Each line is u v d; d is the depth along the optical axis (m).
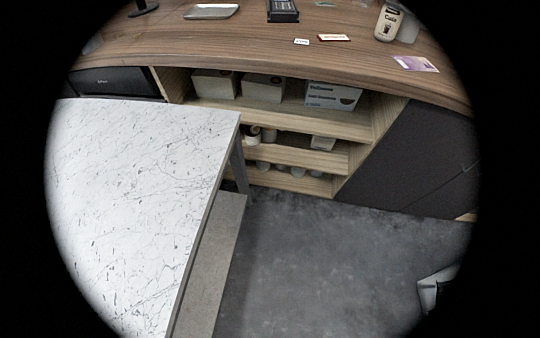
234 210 0.974
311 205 1.227
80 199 0.431
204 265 0.845
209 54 0.474
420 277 0.986
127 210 0.419
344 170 0.917
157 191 0.443
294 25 0.560
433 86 0.417
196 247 0.405
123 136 0.530
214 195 0.497
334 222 1.170
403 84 0.420
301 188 1.172
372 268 1.030
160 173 0.467
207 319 0.736
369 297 0.955
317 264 1.052
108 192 0.441
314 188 1.171
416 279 0.983
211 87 0.757
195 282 0.809
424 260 1.033
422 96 0.431
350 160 0.910
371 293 0.965
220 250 0.878
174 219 0.409
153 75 0.605
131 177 0.462
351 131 0.702
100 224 0.401
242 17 0.597
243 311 0.940
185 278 0.368
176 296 0.336
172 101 0.721
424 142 0.582
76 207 0.420
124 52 0.509
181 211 0.418
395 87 0.433
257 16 0.600
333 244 1.105
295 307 0.947
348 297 0.961
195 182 0.454
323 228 1.153
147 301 0.328
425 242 1.087
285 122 0.726
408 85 0.419
